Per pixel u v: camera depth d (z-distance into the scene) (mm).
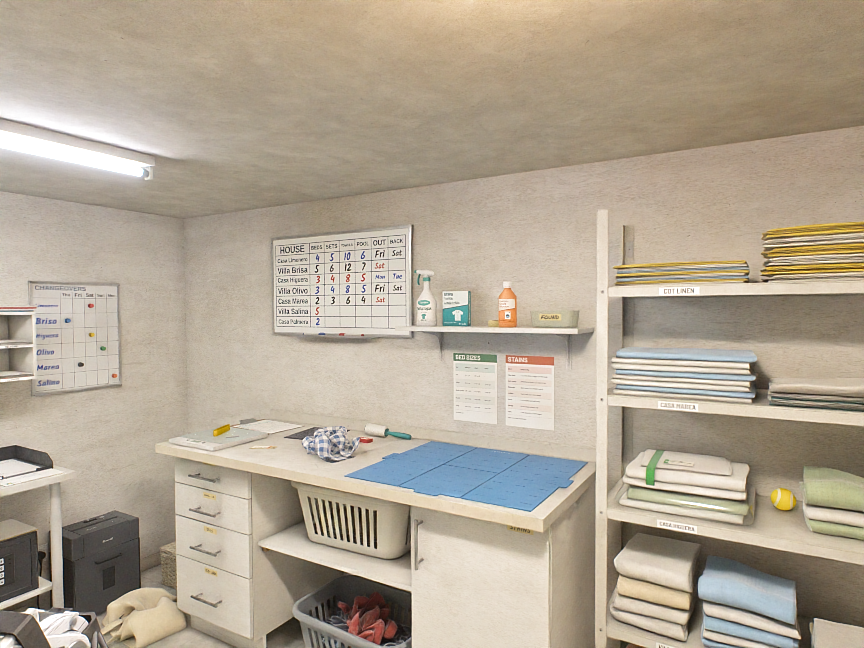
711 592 1650
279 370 3048
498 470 2045
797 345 1835
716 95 1479
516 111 1590
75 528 2777
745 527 1618
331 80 1369
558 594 1738
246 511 2331
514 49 1210
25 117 1618
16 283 2668
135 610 2586
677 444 2031
